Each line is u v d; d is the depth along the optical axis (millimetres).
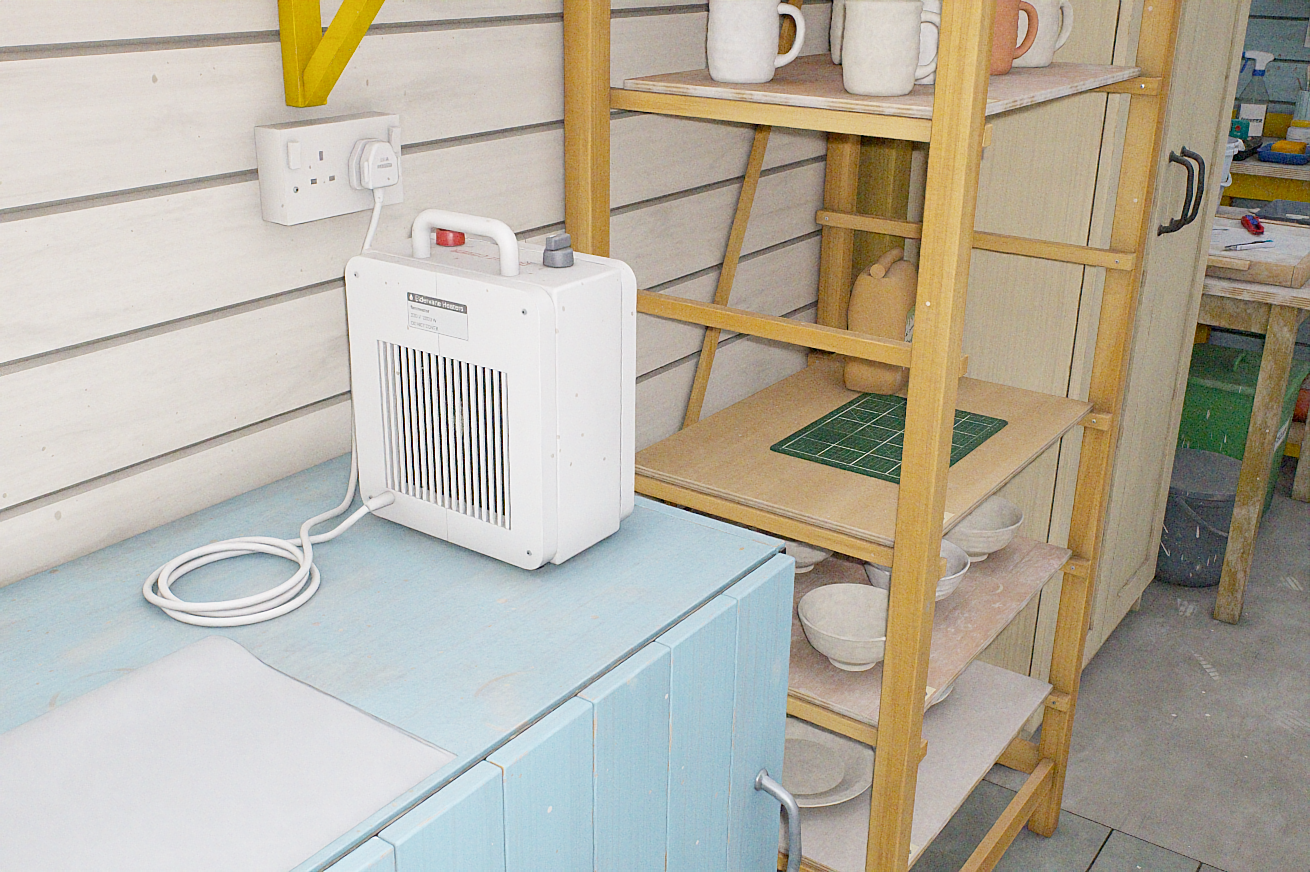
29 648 994
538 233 1558
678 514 1240
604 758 969
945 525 1532
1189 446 3313
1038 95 1473
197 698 934
